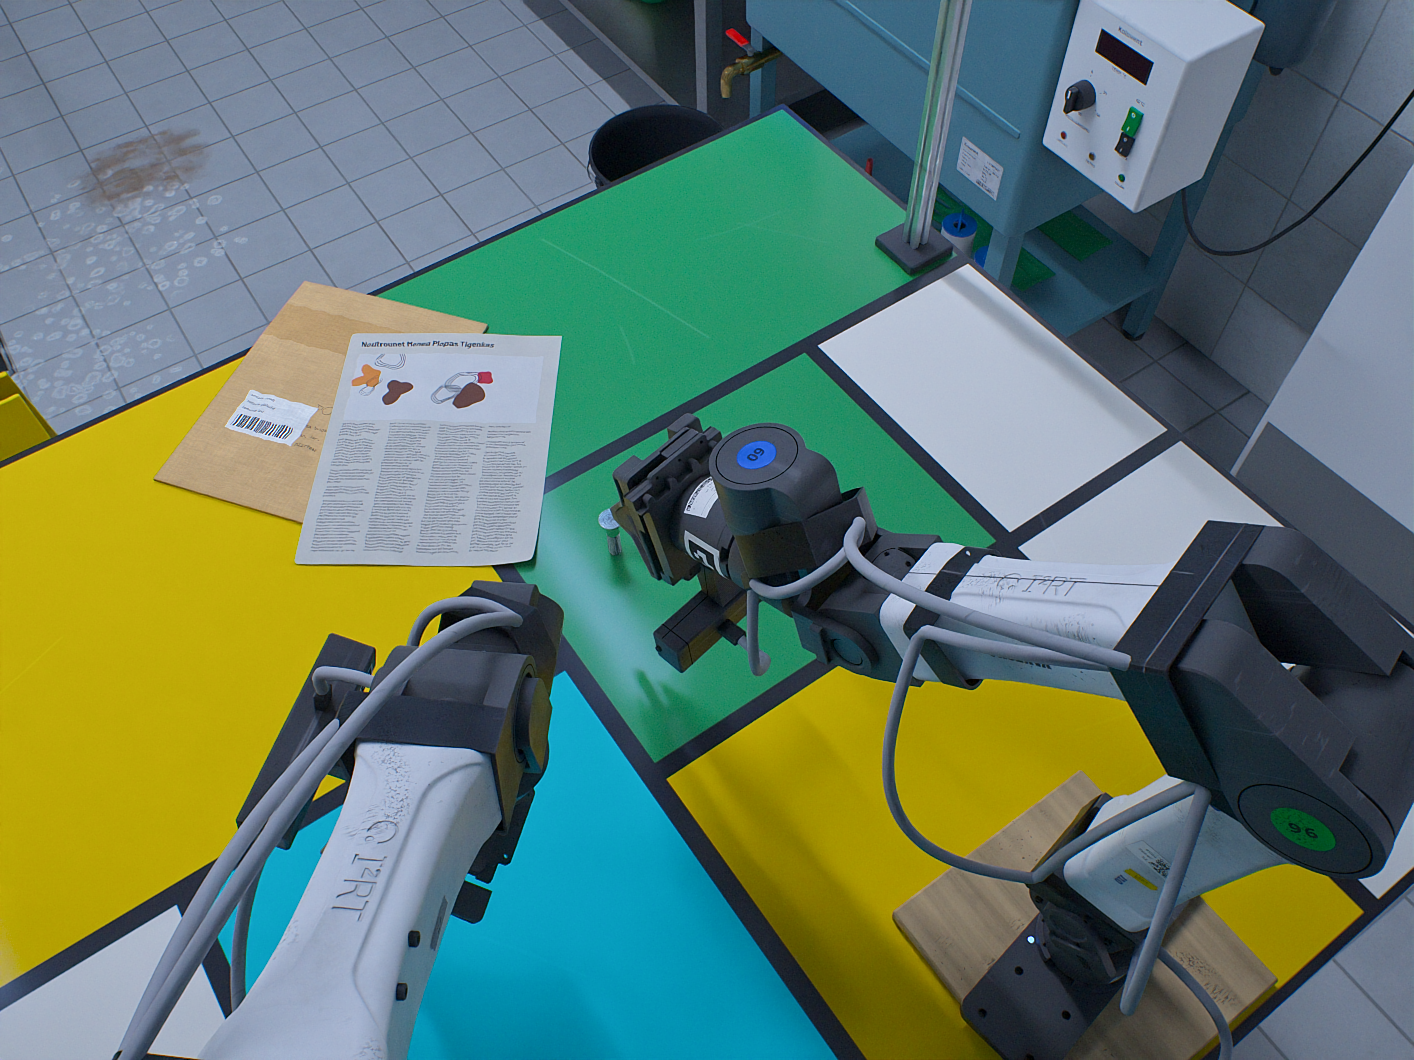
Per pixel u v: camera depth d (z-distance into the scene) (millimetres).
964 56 1661
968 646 558
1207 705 473
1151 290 2238
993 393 1130
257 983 412
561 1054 800
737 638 814
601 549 1035
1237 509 1047
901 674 612
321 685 654
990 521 1044
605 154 2404
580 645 981
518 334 1187
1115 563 1017
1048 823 874
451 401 1134
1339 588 494
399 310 1204
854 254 1244
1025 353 1159
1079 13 1452
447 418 1123
